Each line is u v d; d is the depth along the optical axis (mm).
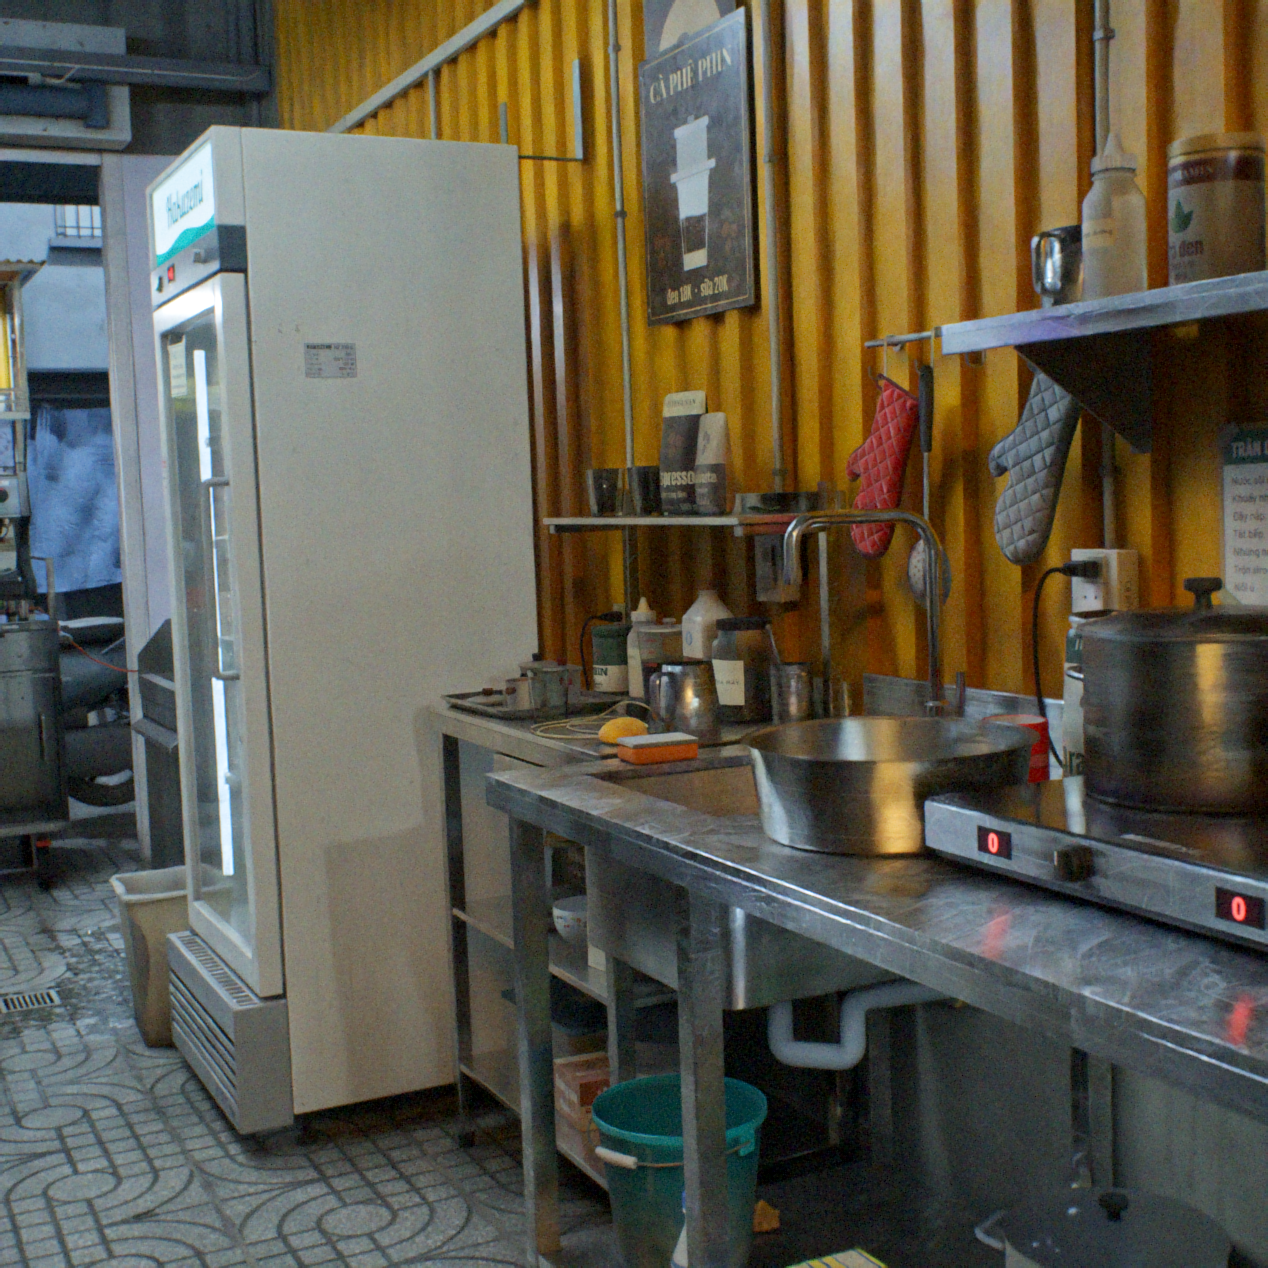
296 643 3144
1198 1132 2084
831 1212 2463
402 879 3263
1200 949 1356
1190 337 2035
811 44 2695
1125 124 2078
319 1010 3204
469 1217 2889
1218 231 1693
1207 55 1953
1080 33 2148
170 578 3641
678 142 3090
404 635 3238
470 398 3271
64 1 5717
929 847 1726
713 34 2950
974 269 2394
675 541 3218
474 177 3249
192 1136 3307
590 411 3519
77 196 7068
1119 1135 2213
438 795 3287
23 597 5417
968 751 1965
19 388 5678
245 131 3050
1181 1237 1892
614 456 3431
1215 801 1527
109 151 5729
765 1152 2694
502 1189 3001
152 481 5836
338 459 3160
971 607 2432
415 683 3253
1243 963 1314
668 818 1977
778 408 2831
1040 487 2162
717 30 2936
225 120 5879
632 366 3379
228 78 5565
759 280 2920
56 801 5498
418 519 3237
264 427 3095
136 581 5828
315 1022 3201
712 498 2723
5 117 5365
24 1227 2914
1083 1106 2162
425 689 3263
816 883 1628
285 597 3130
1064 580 2235
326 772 3184
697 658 2878
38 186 6987
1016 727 1905
